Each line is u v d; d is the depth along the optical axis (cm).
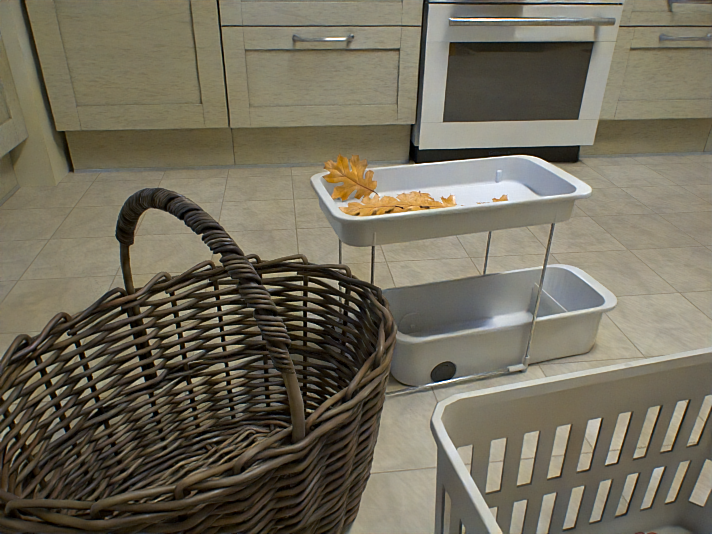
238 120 172.6
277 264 76.4
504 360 96.9
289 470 49.4
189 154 182.2
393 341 61.8
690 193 172.7
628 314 114.2
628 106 186.7
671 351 103.8
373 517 72.5
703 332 109.1
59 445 65.3
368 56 169.3
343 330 76.3
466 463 80.4
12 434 57.2
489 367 96.7
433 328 107.9
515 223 82.0
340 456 56.3
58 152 173.6
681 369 59.1
